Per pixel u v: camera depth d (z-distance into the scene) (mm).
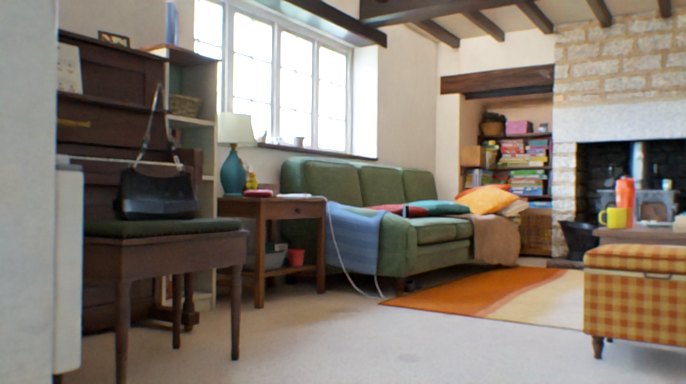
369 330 2479
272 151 3709
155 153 2433
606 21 4858
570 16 5019
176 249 1722
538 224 5679
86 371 1854
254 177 3231
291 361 1997
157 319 2493
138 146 2344
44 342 1104
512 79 5469
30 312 1081
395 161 5165
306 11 4013
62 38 2165
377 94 4878
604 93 5023
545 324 2614
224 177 3094
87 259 1617
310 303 3090
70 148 2109
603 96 5027
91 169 1992
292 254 3346
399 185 4650
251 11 3906
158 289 2559
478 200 4717
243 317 2711
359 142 4963
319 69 4592
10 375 1051
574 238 4871
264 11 4019
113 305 2372
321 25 4334
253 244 3561
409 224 3271
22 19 1063
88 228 1629
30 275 1080
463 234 3901
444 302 3131
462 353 2129
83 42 2238
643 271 1967
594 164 5592
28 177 1075
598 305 2046
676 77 4726
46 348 1107
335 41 4784
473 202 4715
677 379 1851
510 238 4715
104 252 1582
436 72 5922
